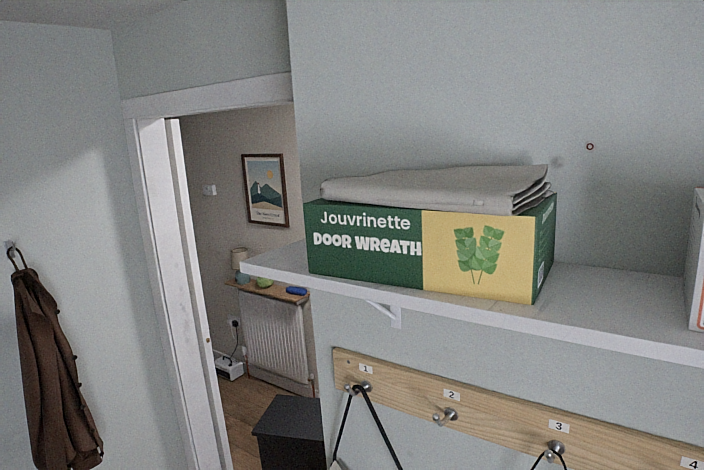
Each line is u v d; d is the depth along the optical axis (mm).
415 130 704
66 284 1540
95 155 1581
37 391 1347
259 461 2645
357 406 921
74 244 1551
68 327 1557
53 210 1484
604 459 627
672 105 503
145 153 1636
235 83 1243
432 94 674
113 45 1583
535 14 565
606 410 628
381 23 693
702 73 479
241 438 2857
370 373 853
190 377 1889
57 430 1384
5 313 1389
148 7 1332
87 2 1217
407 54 681
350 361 877
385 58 704
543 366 670
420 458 856
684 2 472
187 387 1881
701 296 395
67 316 1551
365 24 710
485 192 475
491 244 496
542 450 682
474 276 515
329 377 949
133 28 1489
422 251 540
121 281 1708
